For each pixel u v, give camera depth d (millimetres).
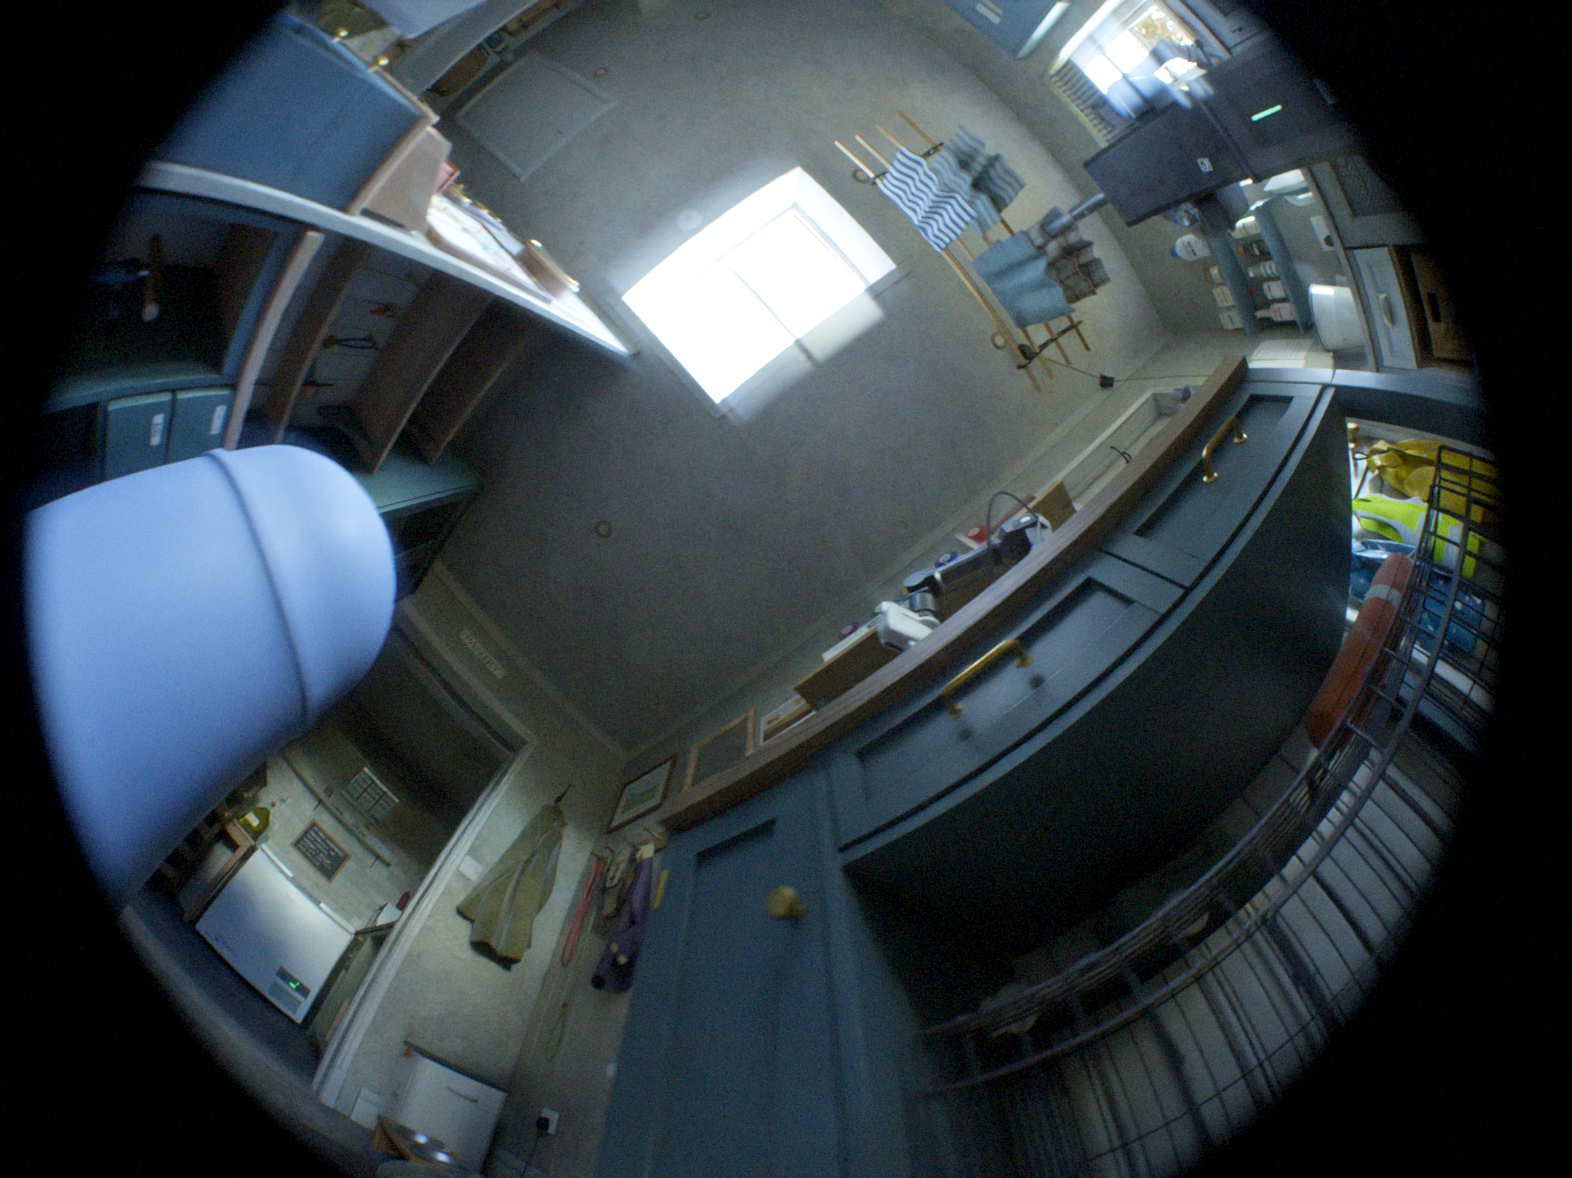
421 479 1252
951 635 440
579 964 1027
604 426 1821
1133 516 366
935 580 853
